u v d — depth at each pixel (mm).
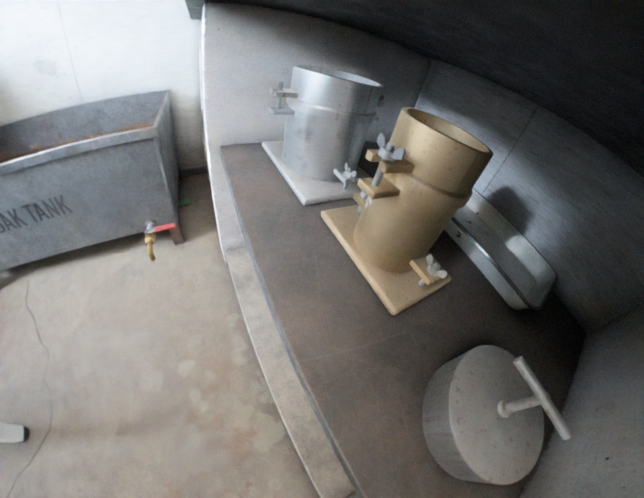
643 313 201
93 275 603
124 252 700
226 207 617
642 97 59
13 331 375
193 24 584
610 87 79
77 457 280
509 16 85
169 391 474
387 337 256
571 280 360
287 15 319
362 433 181
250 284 676
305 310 258
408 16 185
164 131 612
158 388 469
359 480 150
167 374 500
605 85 82
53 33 330
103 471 288
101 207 517
